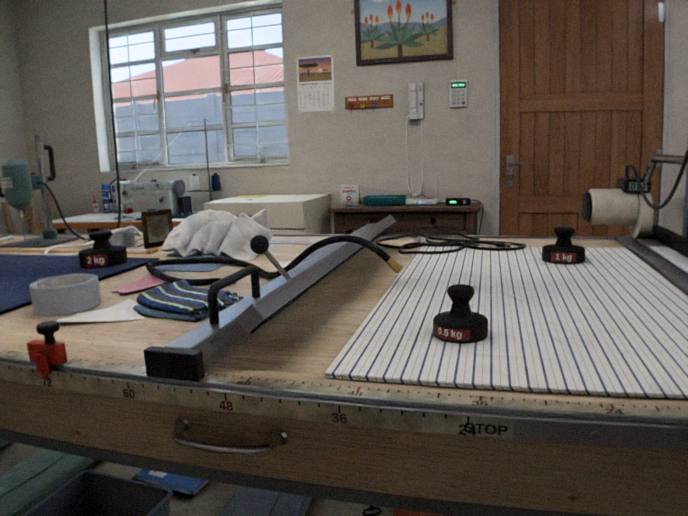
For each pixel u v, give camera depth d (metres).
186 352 0.542
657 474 0.495
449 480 0.556
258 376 0.572
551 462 0.522
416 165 3.227
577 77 2.891
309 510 1.369
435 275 0.977
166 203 3.325
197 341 0.575
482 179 3.138
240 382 0.556
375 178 3.311
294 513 1.290
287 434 0.598
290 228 2.989
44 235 1.633
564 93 2.920
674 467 0.489
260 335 0.703
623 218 1.207
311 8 3.203
